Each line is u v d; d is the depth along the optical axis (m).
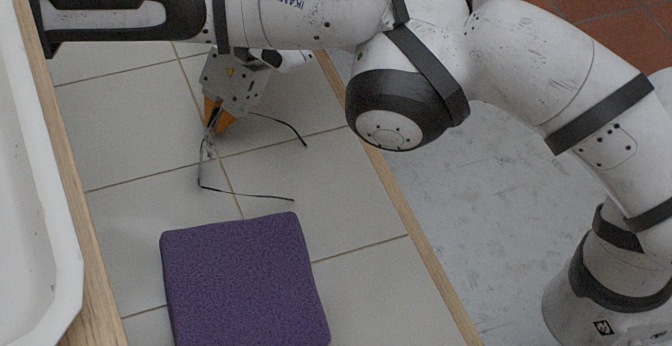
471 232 1.348
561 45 0.888
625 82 0.916
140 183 1.244
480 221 1.361
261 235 1.158
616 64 0.920
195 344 1.063
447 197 1.384
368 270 1.183
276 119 1.328
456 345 1.126
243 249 1.144
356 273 1.179
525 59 0.880
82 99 1.328
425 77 0.891
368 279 1.175
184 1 0.890
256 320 1.086
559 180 1.417
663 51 2.564
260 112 1.334
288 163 1.280
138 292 1.144
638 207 0.948
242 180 1.258
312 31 0.900
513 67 0.883
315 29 0.898
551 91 0.893
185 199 1.233
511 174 1.418
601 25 2.613
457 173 1.413
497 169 1.422
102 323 0.452
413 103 0.888
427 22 0.925
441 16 0.934
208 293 1.103
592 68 0.899
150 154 1.275
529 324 1.261
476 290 1.289
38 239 0.464
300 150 1.296
